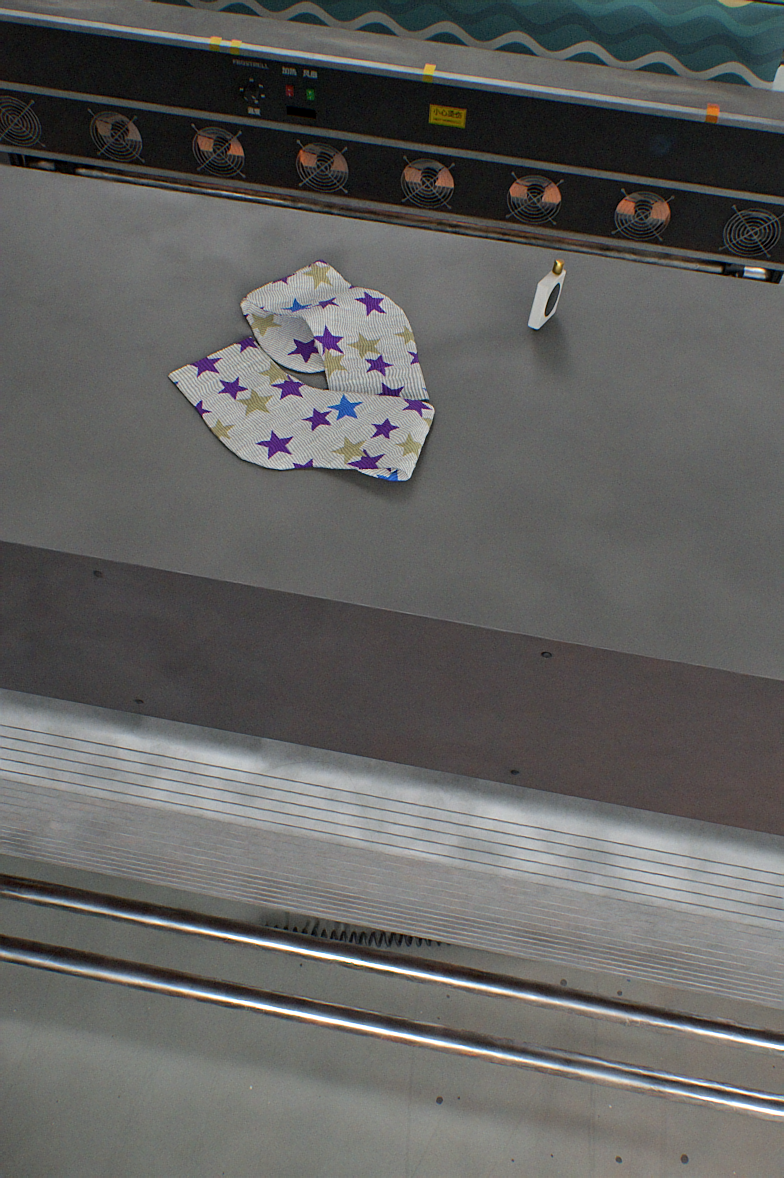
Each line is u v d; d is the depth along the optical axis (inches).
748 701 27.38
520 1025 74.57
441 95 88.28
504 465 29.71
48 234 34.30
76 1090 71.17
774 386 31.84
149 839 43.17
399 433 29.54
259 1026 73.85
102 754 41.96
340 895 43.36
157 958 76.09
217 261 33.91
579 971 76.77
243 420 30.09
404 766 41.22
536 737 30.80
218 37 88.74
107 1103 70.82
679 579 27.81
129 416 30.16
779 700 27.09
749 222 92.69
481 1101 71.79
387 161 93.96
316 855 42.17
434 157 92.83
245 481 29.03
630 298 33.73
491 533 28.39
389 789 41.07
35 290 32.84
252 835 42.11
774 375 32.09
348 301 32.35
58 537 27.75
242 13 93.48
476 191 94.70
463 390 31.23
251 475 29.15
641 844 40.44
